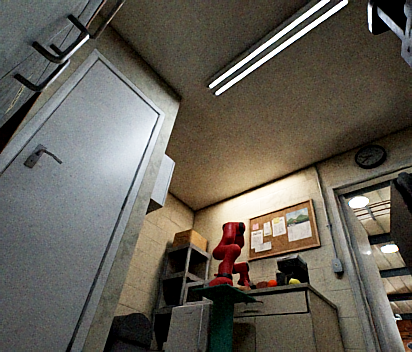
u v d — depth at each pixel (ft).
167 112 7.579
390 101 7.578
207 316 7.134
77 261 4.195
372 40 6.460
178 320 7.762
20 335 3.332
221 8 6.389
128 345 4.237
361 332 6.077
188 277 9.375
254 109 8.411
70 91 5.312
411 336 28.848
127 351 4.194
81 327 3.850
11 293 3.417
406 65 6.785
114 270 4.559
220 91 7.791
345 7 5.894
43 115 4.623
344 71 7.119
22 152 4.170
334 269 7.097
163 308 9.102
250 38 6.816
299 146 9.300
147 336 4.516
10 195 3.821
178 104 8.203
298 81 7.509
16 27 0.846
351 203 14.917
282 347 5.467
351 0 5.677
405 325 29.673
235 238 7.946
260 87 7.811
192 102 8.535
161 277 10.141
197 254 10.703
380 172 7.861
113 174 5.367
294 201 9.487
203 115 8.864
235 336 6.312
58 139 4.725
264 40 6.655
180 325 7.603
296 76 7.407
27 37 1.021
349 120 8.234
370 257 8.731
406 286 25.031
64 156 4.692
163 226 11.401
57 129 4.783
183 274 9.373
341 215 8.081
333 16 6.056
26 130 4.295
